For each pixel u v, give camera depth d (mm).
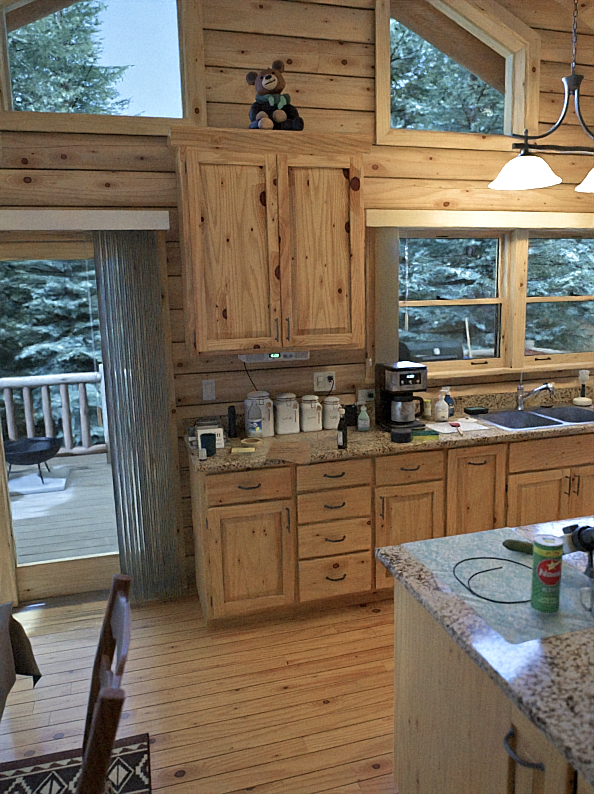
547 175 2893
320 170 2991
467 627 1380
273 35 3147
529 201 3688
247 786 2048
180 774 2107
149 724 2360
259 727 2331
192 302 2934
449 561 1715
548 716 1084
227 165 2868
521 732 1181
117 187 3033
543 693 1146
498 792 1277
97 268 2952
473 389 3804
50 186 2948
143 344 3066
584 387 3854
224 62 3086
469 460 3176
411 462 3072
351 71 3271
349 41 3254
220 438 3061
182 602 3302
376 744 2226
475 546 1809
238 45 3078
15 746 2254
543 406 3813
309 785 2046
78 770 2124
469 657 1402
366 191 3391
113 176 3029
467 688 1421
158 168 3086
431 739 1632
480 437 3124
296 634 2964
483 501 3235
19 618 3170
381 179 3423
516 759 1138
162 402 3140
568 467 3379
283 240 2986
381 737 2261
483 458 3199
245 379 3383
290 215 2989
